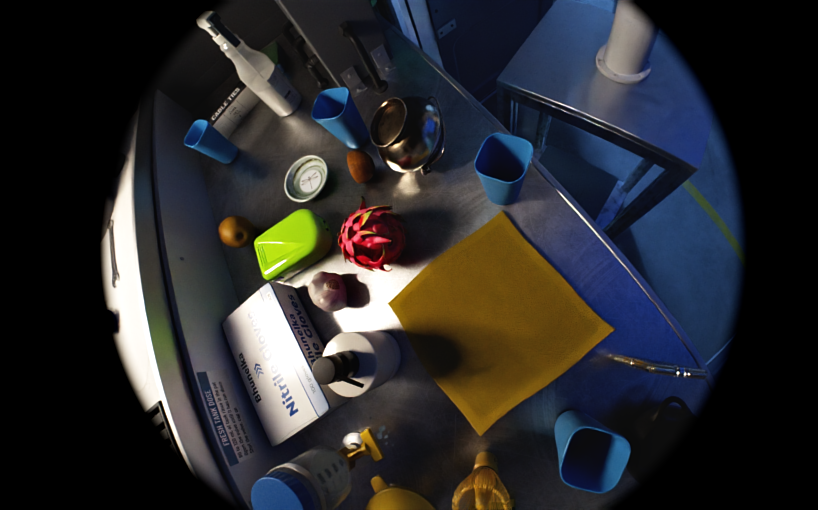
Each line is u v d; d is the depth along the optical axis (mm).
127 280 405
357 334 341
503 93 662
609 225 917
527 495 323
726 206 1126
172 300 389
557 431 308
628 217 777
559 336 360
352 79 550
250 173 587
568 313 364
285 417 363
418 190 470
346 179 514
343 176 517
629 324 344
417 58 547
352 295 454
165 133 573
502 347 375
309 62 535
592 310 355
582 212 394
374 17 470
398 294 429
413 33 998
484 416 358
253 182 577
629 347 338
